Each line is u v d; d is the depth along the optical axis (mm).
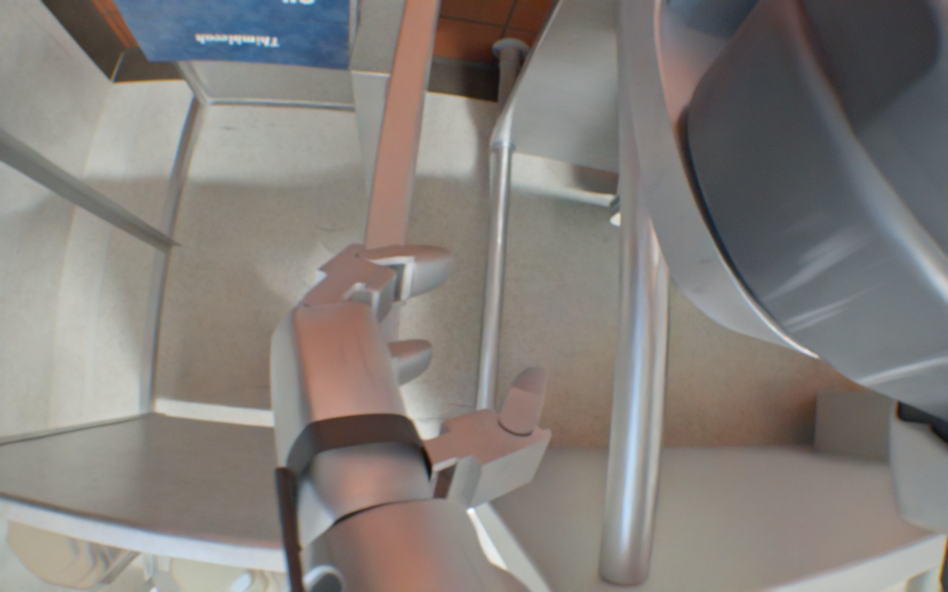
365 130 376
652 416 305
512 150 906
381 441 120
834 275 77
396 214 288
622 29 335
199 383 828
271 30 491
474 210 972
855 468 721
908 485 120
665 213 123
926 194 55
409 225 940
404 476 125
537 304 990
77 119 705
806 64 65
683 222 115
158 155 822
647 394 305
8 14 411
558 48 589
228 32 482
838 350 91
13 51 458
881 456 797
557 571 319
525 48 914
